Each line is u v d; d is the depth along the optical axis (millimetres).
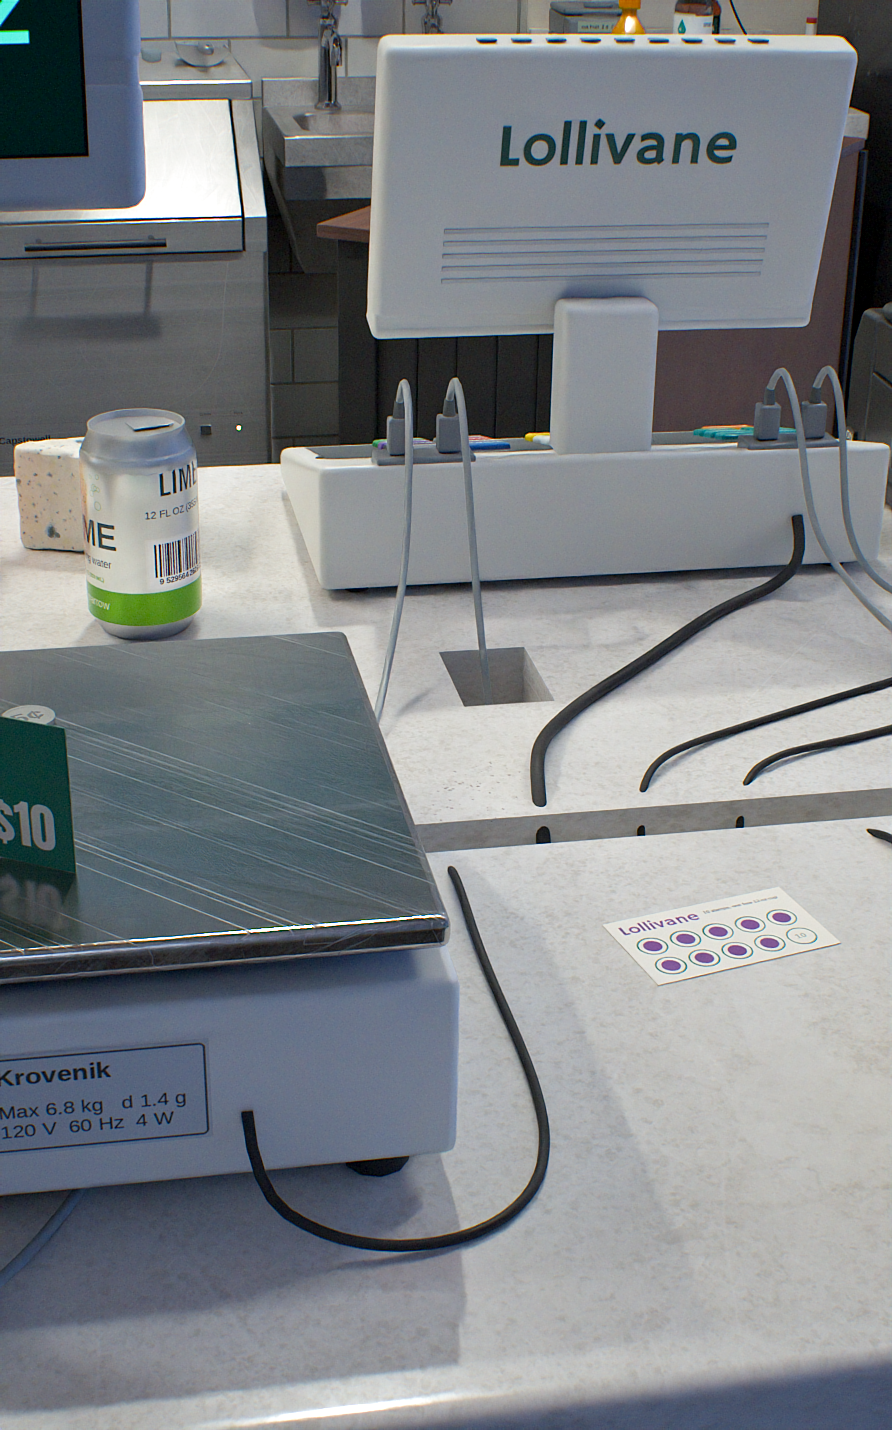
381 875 653
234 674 801
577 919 841
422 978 637
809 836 911
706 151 1120
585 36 1085
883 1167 688
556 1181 680
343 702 778
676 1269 639
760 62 1091
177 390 2872
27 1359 596
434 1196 672
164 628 1108
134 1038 622
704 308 1189
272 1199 636
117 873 652
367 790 709
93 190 475
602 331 1150
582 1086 731
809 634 1135
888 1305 623
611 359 1158
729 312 1194
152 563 1086
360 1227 656
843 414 1146
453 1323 614
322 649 826
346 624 1139
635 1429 593
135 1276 632
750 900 856
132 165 474
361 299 2145
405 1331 611
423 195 1108
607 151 1110
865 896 861
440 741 999
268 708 772
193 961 617
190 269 2799
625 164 1118
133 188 477
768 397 1176
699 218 1148
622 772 969
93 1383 588
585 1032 763
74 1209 662
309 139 3013
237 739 746
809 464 1189
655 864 886
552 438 1191
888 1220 662
